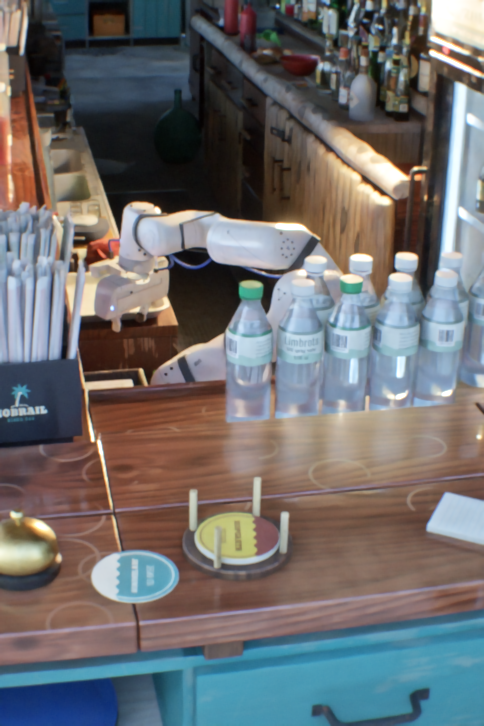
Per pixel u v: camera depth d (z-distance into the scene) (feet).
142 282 7.640
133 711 4.988
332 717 4.142
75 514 4.337
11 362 4.801
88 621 3.737
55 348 4.811
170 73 31.363
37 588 3.893
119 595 3.859
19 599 3.832
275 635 3.883
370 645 4.183
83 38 34.896
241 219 17.102
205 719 4.109
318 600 3.869
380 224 10.791
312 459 4.739
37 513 4.324
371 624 4.229
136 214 7.367
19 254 5.202
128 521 4.290
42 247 5.206
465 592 3.978
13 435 4.905
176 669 4.052
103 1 36.222
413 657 4.184
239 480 4.577
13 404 4.840
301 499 4.456
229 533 4.129
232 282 16.843
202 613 3.793
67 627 3.705
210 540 4.085
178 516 4.330
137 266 7.473
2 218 5.200
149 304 7.908
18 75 11.482
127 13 35.785
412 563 4.072
